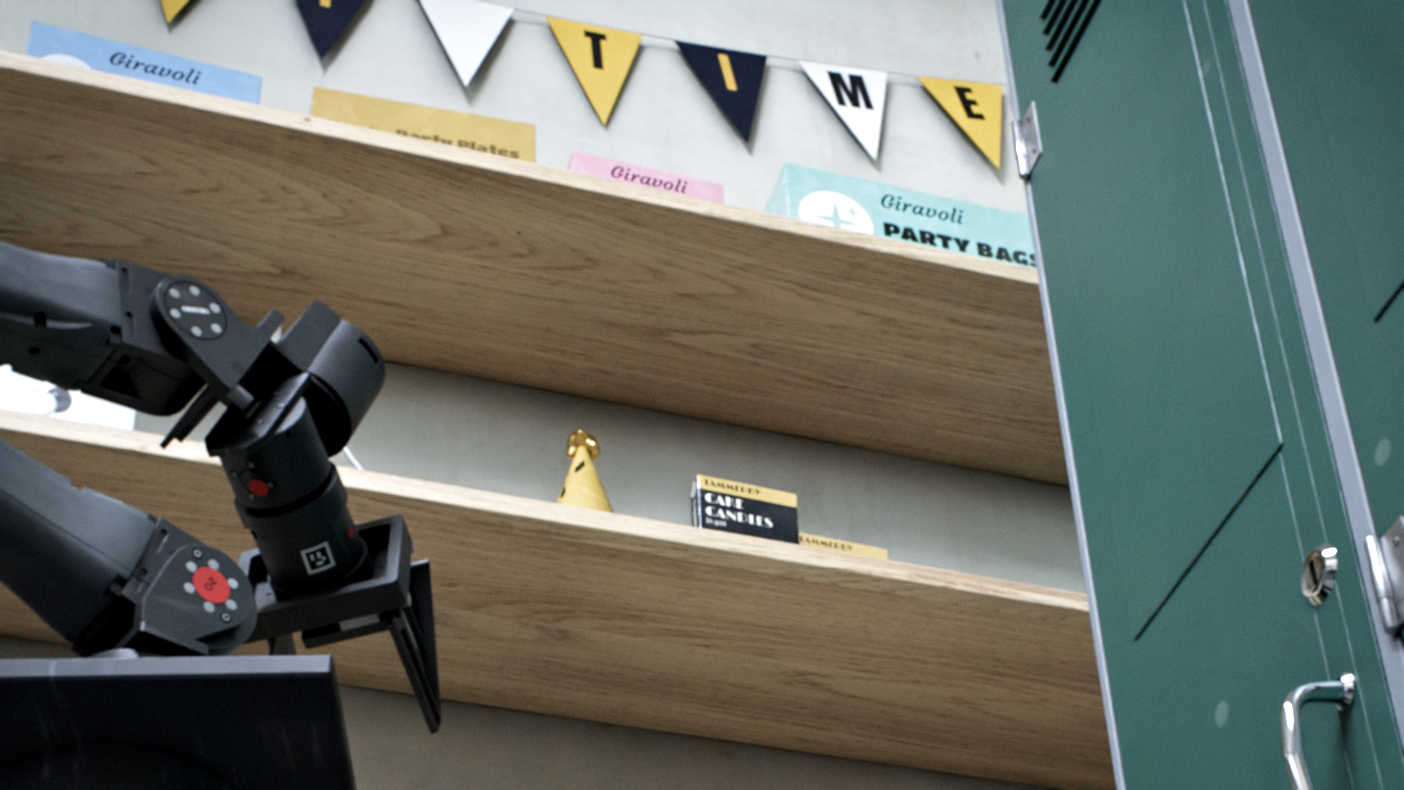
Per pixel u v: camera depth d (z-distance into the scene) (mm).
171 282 1300
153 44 2405
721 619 2007
